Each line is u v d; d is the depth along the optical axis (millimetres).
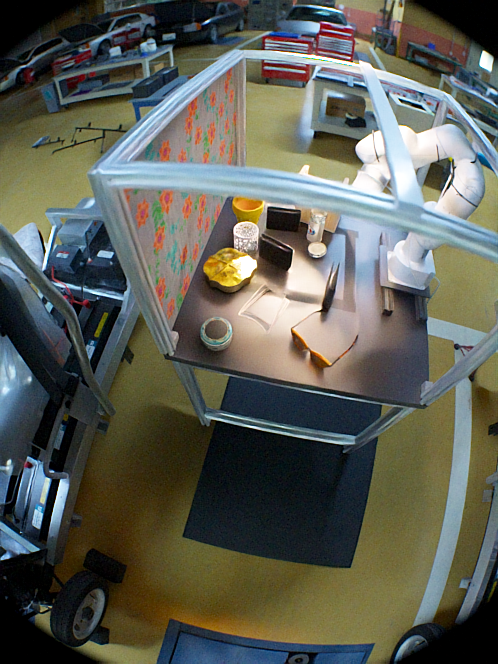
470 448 1472
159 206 673
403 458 1480
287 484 1435
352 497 1389
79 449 1144
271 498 1401
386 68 5442
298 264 1053
